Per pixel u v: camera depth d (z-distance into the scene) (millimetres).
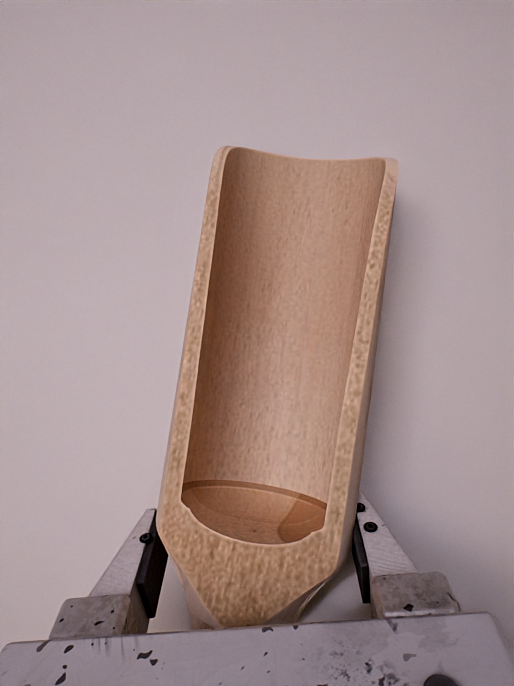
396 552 119
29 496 177
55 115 213
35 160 209
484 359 169
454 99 192
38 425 183
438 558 157
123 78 213
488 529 157
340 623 92
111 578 124
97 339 187
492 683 79
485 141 186
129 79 212
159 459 174
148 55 214
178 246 192
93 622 110
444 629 88
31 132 212
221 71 207
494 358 169
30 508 176
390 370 172
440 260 178
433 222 182
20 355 190
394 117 193
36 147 210
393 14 204
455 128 189
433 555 157
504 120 187
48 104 214
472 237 179
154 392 180
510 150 184
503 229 178
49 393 185
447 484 161
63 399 184
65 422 182
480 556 156
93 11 223
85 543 171
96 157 205
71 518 174
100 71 215
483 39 196
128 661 91
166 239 193
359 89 198
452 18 200
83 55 218
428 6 202
